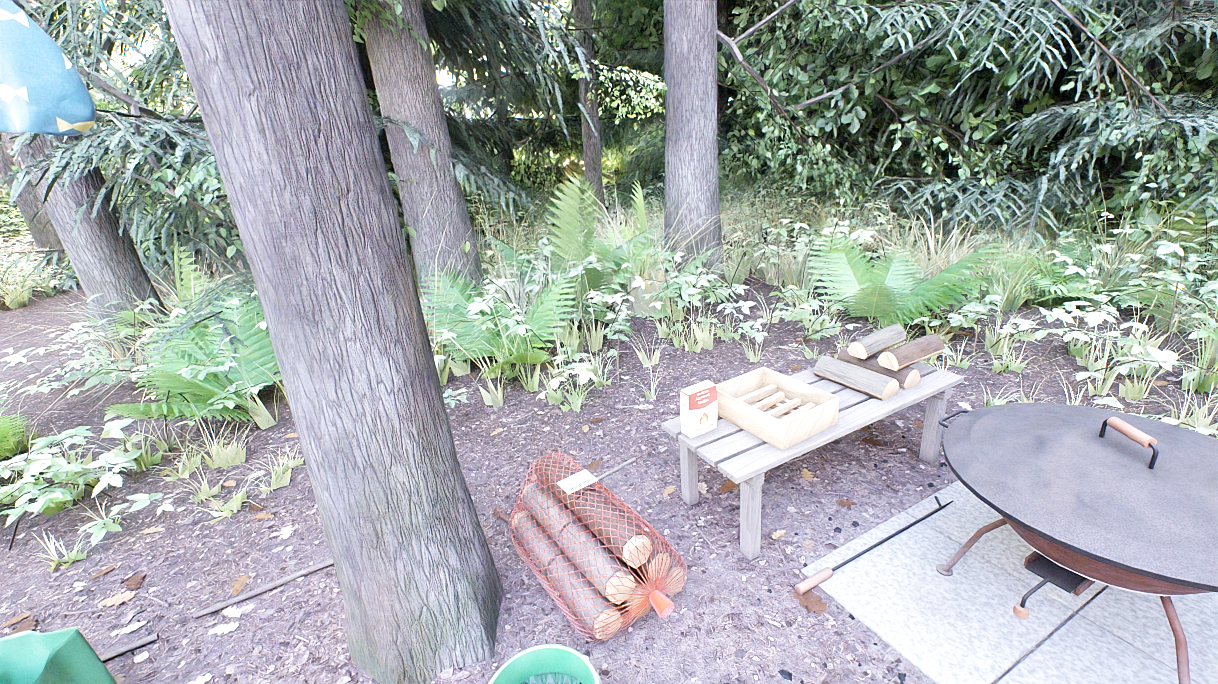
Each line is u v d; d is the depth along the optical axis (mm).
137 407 2287
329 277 978
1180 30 2942
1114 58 2825
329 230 957
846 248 3363
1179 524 994
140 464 2348
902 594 1414
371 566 1181
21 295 5765
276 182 916
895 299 2859
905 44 3665
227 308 2954
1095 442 1203
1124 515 1026
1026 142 3814
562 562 1498
